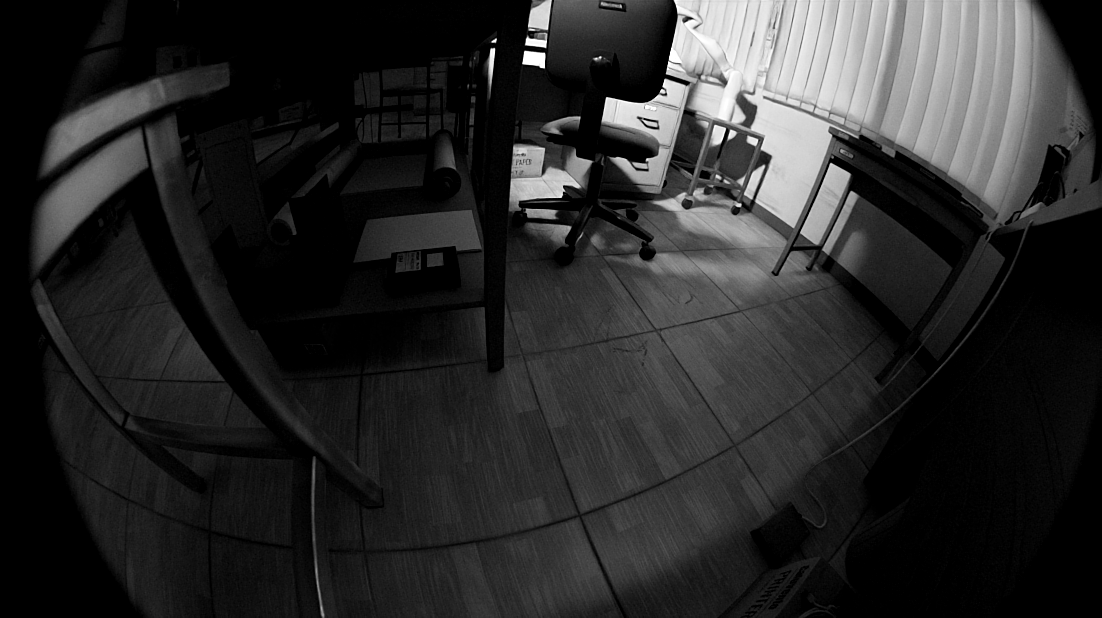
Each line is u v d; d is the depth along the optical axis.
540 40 1.011
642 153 0.933
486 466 0.523
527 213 1.383
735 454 0.600
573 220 1.395
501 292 0.565
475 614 0.297
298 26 0.193
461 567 0.360
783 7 1.250
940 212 0.546
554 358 0.768
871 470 0.508
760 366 0.839
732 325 0.978
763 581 0.330
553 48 0.723
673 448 0.607
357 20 0.228
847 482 0.514
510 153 0.416
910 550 0.115
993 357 0.211
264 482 0.337
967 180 0.584
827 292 1.315
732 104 1.532
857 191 1.126
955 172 0.639
